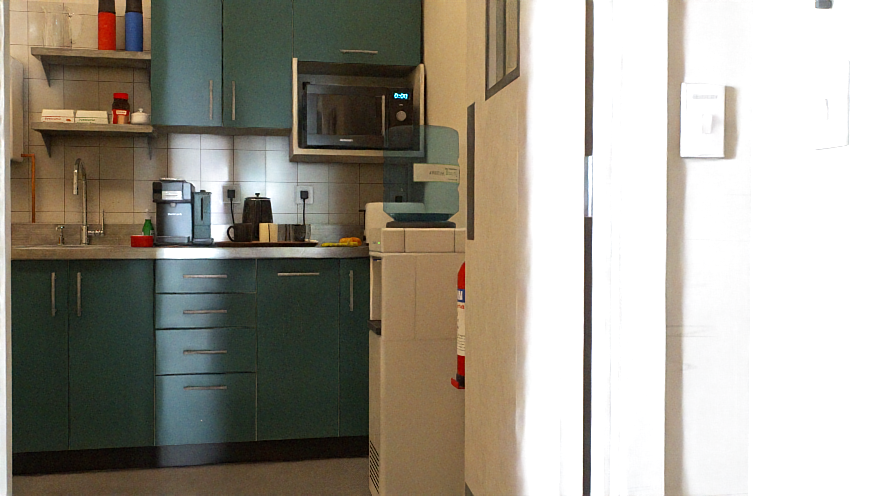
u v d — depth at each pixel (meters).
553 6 1.458
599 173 1.355
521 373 1.679
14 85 3.698
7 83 1.162
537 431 1.560
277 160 4.092
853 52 1.137
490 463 1.969
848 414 1.147
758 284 1.349
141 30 3.813
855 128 1.133
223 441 3.484
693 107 1.330
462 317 2.556
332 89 3.710
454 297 2.886
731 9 1.353
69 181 3.893
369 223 3.661
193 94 3.693
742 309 1.367
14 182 3.843
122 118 3.775
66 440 3.354
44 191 3.871
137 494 3.133
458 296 2.578
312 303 3.552
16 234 3.842
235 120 3.733
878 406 1.092
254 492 3.161
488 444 1.991
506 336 1.808
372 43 3.857
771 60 1.315
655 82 1.311
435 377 2.876
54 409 3.343
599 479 1.356
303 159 3.984
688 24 1.337
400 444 2.855
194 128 3.786
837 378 1.168
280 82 3.772
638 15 1.302
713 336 1.356
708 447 1.358
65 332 3.346
